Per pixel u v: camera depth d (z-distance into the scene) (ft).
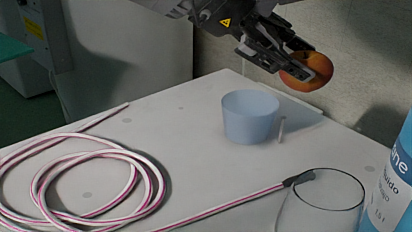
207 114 2.169
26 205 1.662
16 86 6.823
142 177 1.803
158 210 1.660
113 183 1.771
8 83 7.210
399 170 1.246
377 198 1.384
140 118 2.132
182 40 5.057
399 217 1.304
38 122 6.362
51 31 4.517
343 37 4.176
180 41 5.030
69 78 5.101
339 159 1.915
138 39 4.655
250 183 1.787
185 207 1.675
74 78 5.053
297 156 1.927
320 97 4.748
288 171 1.848
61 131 2.037
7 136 6.084
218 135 2.037
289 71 1.927
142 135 2.026
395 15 3.689
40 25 4.494
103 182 1.774
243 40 1.842
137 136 2.019
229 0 1.822
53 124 6.330
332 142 2.010
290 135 2.046
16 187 1.738
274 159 1.908
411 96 3.946
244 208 1.676
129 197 1.711
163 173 1.825
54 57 4.714
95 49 4.679
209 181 1.792
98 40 4.597
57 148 1.939
